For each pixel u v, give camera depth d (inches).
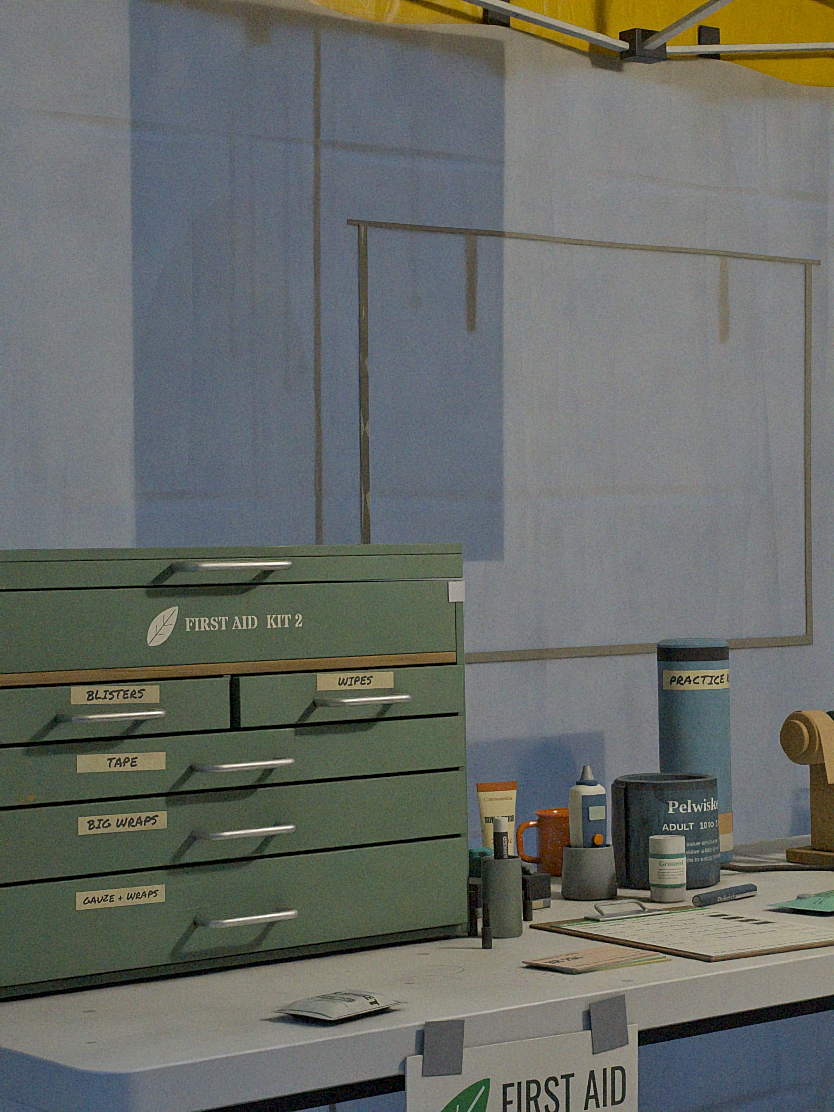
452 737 105.06
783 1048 148.83
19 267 116.85
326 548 101.68
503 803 122.93
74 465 118.87
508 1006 89.55
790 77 150.19
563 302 138.70
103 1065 80.39
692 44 144.86
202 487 123.36
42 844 92.75
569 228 138.89
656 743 143.35
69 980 93.93
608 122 140.65
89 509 119.39
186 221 122.78
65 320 118.60
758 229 148.13
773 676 149.24
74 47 118.86
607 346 140.98
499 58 134.92
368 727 102.30
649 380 143.02
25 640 92.96
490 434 135.12
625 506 142.07
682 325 144.28
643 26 142.38
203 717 97.28
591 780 117.45
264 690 99.10
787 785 149.82
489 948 102.83
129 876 95.08
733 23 146.86
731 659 147.08
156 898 95.80
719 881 121.33
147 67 121.41
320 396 128.17
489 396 135.04
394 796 103.09
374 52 130.20
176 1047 83.15
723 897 115.04
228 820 97.94
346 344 129.26
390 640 103.67
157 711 94.33
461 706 105.39
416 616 104.55
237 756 98.25
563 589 138.85
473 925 106.40
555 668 138.43
